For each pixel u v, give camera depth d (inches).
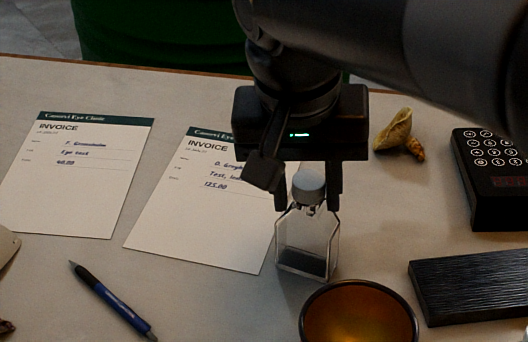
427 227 32.90
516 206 32.07
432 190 34.59
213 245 32.34
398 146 36.89
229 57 55.04
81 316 29.80
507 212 32.12
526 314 29.22
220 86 40.84
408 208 33.77
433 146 36.84
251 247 32.21
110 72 42.03
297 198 28.40
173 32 53.87
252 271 31.23
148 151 37.02
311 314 26.89
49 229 33.24
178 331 29.18
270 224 33.17
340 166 26.73
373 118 38.53
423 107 39.11
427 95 15.15
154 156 36.74
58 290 30.78
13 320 29.73
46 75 41.95
